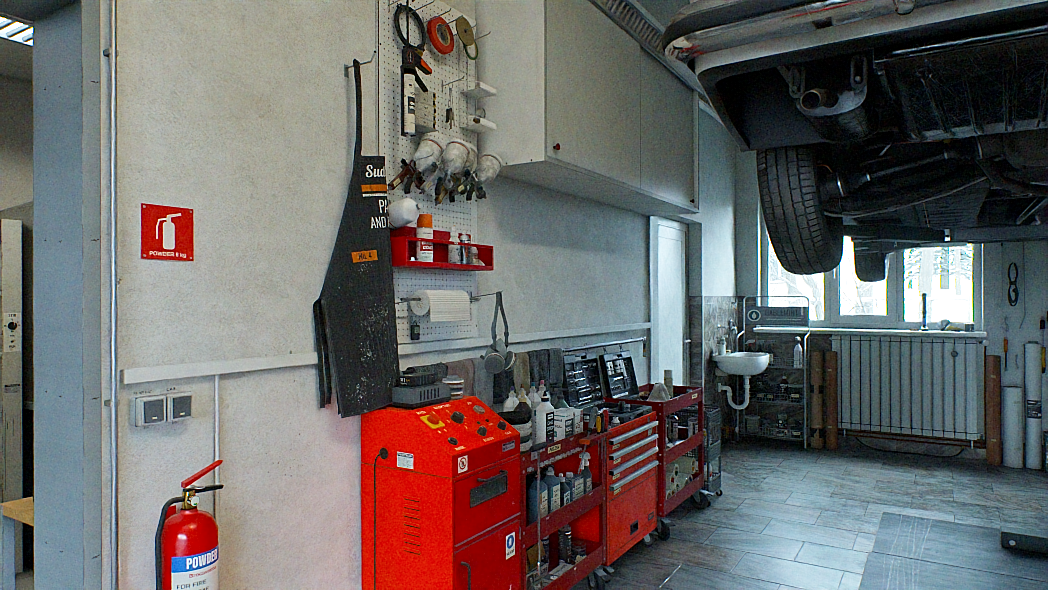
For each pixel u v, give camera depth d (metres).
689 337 6.083
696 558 3.702
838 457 6.013
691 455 4.746
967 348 5.857
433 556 2.279
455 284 2.940
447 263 2.688
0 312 3.443
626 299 4.583
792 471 5.538
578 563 3.045
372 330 2.368
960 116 1.733
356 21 2.480
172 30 1.886
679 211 4.665
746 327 6.966
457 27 2.815
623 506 3.502
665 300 5.610
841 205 2.499
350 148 2.452
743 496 4.849
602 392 4.254
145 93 1.822
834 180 2.467
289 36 2.225
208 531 1.792
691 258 6.082
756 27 1.577
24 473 3.604
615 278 4.430
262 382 2.130
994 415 5.707
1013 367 5.769
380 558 2.408
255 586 2.105
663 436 3.942
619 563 3.637
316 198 2.318
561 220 3.806
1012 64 1.506
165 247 1.862
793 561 3.655
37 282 1.806
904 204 2.554
